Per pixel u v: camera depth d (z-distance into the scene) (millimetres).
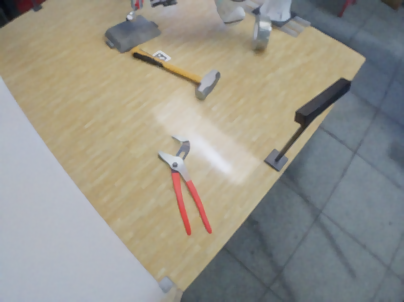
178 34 1021
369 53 2197
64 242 279
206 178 693
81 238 348
